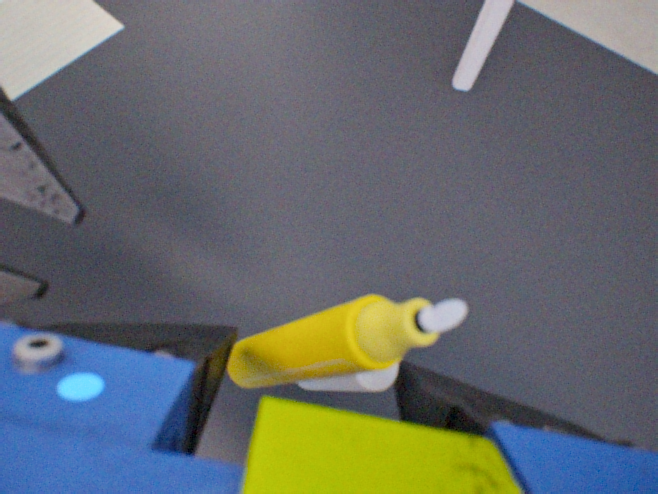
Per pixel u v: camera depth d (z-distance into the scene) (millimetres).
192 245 219
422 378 111
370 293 213
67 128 244
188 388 68
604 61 277
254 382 128
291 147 244
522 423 83
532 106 261
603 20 472
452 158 245
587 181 242
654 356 206
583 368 202
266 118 251
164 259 216
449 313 62
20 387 55
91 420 53
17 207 224
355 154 243
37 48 265
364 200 232
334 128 250
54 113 247
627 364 204
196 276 213
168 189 231
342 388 126
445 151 246
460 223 229
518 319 210
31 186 94
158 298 208
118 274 212
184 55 267
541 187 239
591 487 62
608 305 215
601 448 73
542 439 71
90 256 215
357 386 116
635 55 479
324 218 228
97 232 220
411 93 261
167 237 221
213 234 222
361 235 225
